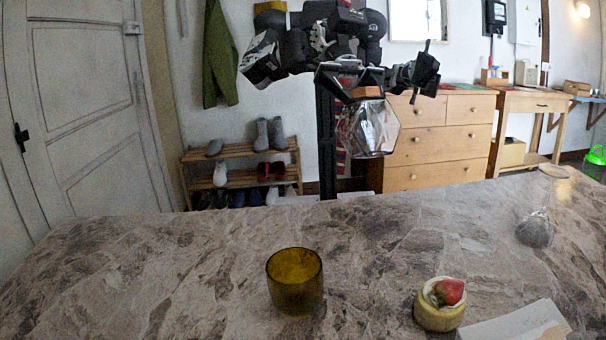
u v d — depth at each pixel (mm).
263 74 680
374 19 750
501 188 653
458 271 416
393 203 645
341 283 428
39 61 598
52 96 681
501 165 1955
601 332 200
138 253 510
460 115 1663
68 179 757
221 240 554
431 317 313
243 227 595
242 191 1991
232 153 1779
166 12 1614
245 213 649
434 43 1847
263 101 1915
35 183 591
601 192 537
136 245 535
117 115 1107
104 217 644
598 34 1828
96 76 941
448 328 309
